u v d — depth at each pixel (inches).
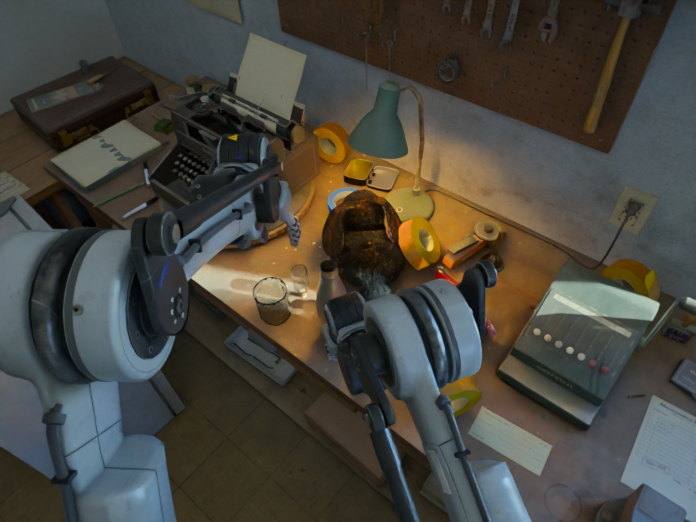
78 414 13.27
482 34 42.01
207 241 18.33
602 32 37.18
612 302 40.10
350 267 47.75
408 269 51.44
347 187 58.67
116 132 67.29
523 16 40.19
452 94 49.26
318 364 44.72
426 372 17.27
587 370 39.33
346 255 48.69
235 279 51.34
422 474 63.25
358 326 32.20
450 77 48.19
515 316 47.31
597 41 37.79
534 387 41.06
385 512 67.77
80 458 13.39
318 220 56.47
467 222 55.50
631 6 34.10
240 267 52.37
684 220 42.95
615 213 46.58
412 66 50.30
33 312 11.09
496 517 16.12
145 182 61.42
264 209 24.47
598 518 35.47
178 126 54.79
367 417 16.24
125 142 65.75
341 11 51.82
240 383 80.85
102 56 88.27
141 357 12.39
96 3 83.39
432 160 57.86
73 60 84.80
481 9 42.07
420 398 17.41
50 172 63.99
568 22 39.18
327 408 64.77
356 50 53.77
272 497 69.48
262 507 68.69
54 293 11.25
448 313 17.63
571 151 45.81
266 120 51.76
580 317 40.54
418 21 46.68
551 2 37.17
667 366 43.47
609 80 37.84
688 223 42.89
